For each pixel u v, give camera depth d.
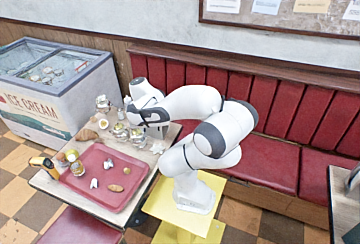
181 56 1.641
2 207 1.882
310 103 1.455
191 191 1.067
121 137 1.314
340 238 0.927
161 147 1.302
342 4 1.149
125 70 2.070
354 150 1.526
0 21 2.332
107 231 1.255
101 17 1.798
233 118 0.627
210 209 1.111
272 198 1.587
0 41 2.560
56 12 1.951
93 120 1.471
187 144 0.853
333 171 1.156
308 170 1.502
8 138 2.467
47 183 1.166
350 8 1.146
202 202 1.079
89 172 1.204
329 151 1.702
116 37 1.864
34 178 1.191
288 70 1.454
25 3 2.029
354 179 1.066
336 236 0.932
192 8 1.471
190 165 0.838
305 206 1.502
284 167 1.527
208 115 0.671
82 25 1.929
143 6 1.596
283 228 1.680
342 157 1.572
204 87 0.671
